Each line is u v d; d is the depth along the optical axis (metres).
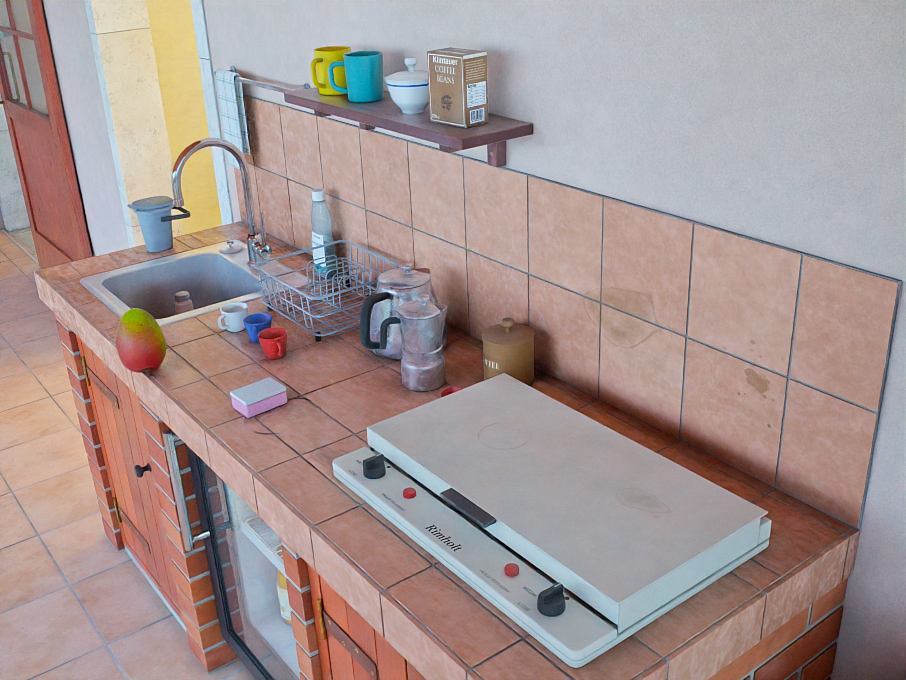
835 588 1.470
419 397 1.886
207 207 4.522
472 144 1.710
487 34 1.815
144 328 1.988
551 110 1.734
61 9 3.888
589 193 1.704
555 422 1.644
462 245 2.063
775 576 1.355
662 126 1.537
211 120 2.953
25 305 4.861
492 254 1.986
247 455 1.716
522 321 1.968
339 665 1.714
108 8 3.591
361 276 2.463
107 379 2.501
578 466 1.517
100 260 2.706
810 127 1.324
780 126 1.362
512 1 1.733
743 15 1.358
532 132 1.786
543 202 1.810
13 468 3.430
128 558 2.926
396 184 2.205
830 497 1.465
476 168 1.946
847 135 1.282
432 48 1.965
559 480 1.483
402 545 1.459
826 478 1.461
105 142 3.906
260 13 2.518
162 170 3.917
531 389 1.757
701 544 1.323
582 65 1.640
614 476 1.486
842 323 1.361
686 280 1.577
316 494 1.594
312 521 1.525
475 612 1.316
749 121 1.401
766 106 1.371
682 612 1.297
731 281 1.502
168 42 4.168
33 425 3.714
